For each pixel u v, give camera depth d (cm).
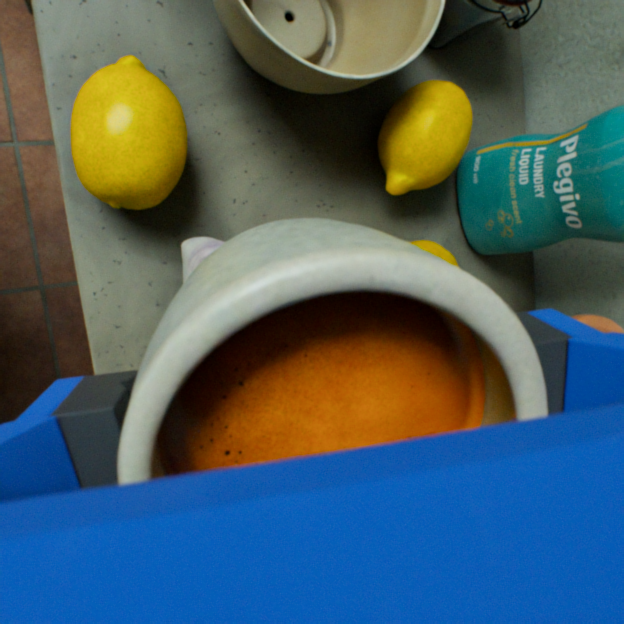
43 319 98.7
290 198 38.7
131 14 32.9
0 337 95.8
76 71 31.9
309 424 7.4
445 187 44.7
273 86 37.4
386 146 37.2
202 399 6.9
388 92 41.5
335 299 6.8
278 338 6.8
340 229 6.4
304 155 38.9
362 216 41.5
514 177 38.0
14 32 92.1
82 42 31.9
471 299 5.5
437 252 37.8
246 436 7.2
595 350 6.7
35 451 6.2
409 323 7.1
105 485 7.0
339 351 7.1
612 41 39.9
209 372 6.8
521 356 5.9
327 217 40.2
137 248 34.5
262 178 37.7
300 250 5.4
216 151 36.1
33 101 94.4
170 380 5.2
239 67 36.2
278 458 7.5
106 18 32.3
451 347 7.4
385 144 37.3
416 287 5.4
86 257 33.2
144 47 33.4
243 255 6.0
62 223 98.5
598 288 44.9
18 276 96.1
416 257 5.4
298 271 5.1
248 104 36.7
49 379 100.0
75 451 6.8
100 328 33.9
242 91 36.5
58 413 6.6
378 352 7.2
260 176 37.6
